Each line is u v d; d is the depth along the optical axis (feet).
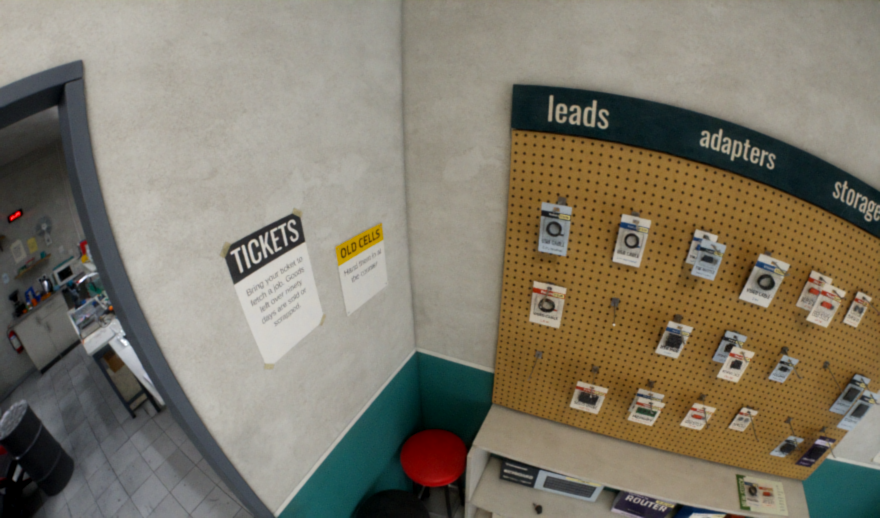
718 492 3.245
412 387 4.859
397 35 2.407
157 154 1.131
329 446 3.268
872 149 1.178
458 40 2.343
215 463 1.919
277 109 1.720
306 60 1.732
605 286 3.074
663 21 1.622
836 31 0.818
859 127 1.170
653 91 2.015
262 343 2.218
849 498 2.756
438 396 5.035
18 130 2.959
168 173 1.234
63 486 4.572
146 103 0.946
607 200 2.641
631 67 1.975
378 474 4.449
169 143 1.169
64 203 8.091
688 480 3.455
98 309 7.359
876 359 1.894
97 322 6.385
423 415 5.457
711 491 3.275
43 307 7.564
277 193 1.990
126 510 4.858
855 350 2.027
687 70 1.784
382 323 3.724
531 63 2.271
